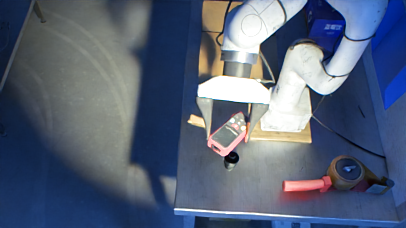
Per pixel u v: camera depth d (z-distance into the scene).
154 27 2.486
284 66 0.954
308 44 0.887
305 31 1.342
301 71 0.905
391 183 0.993
